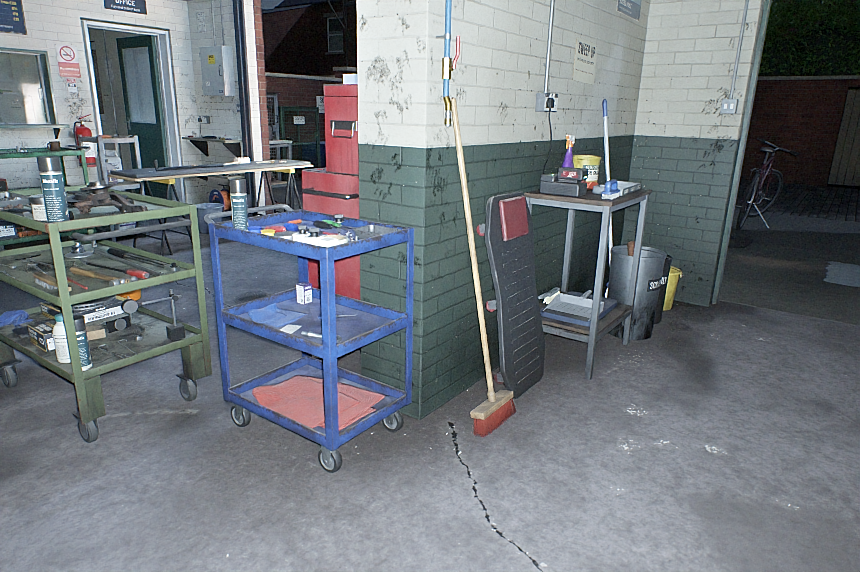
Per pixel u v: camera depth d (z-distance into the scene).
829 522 1.896
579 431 2.400
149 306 3.746
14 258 2.559
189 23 6.584
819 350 3.304
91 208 2.351
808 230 6.856
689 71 3.753
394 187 2.253
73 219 2.059
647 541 1.790
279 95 10.259
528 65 2.635
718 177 3.793
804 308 4.030
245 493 1.965
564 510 1.920
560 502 1.959
